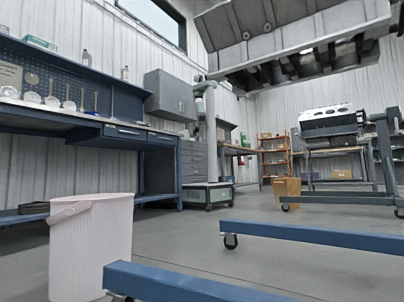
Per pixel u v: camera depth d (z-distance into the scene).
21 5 2.084
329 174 6.050
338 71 0.806
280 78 0.917
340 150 5.438
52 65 2.236
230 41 0.762
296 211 2.250
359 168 5.694
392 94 5.481
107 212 0.812
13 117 1.595
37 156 2.044
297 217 1.957
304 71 0.868
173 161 2.801
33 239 1.609
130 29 3.166
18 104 1.342
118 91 2.814
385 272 0.876
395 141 5.343
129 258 0.903
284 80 0.907
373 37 0.655
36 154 2.042
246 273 0.907
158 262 1.064
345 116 2.173
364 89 5.800
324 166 6.129
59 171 2.183
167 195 2.449
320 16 0.613
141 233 1.631
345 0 0.589
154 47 3.547
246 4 0.675
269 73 0.853
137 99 3.064
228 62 0.767
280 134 6.879
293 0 0.628
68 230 0.770
